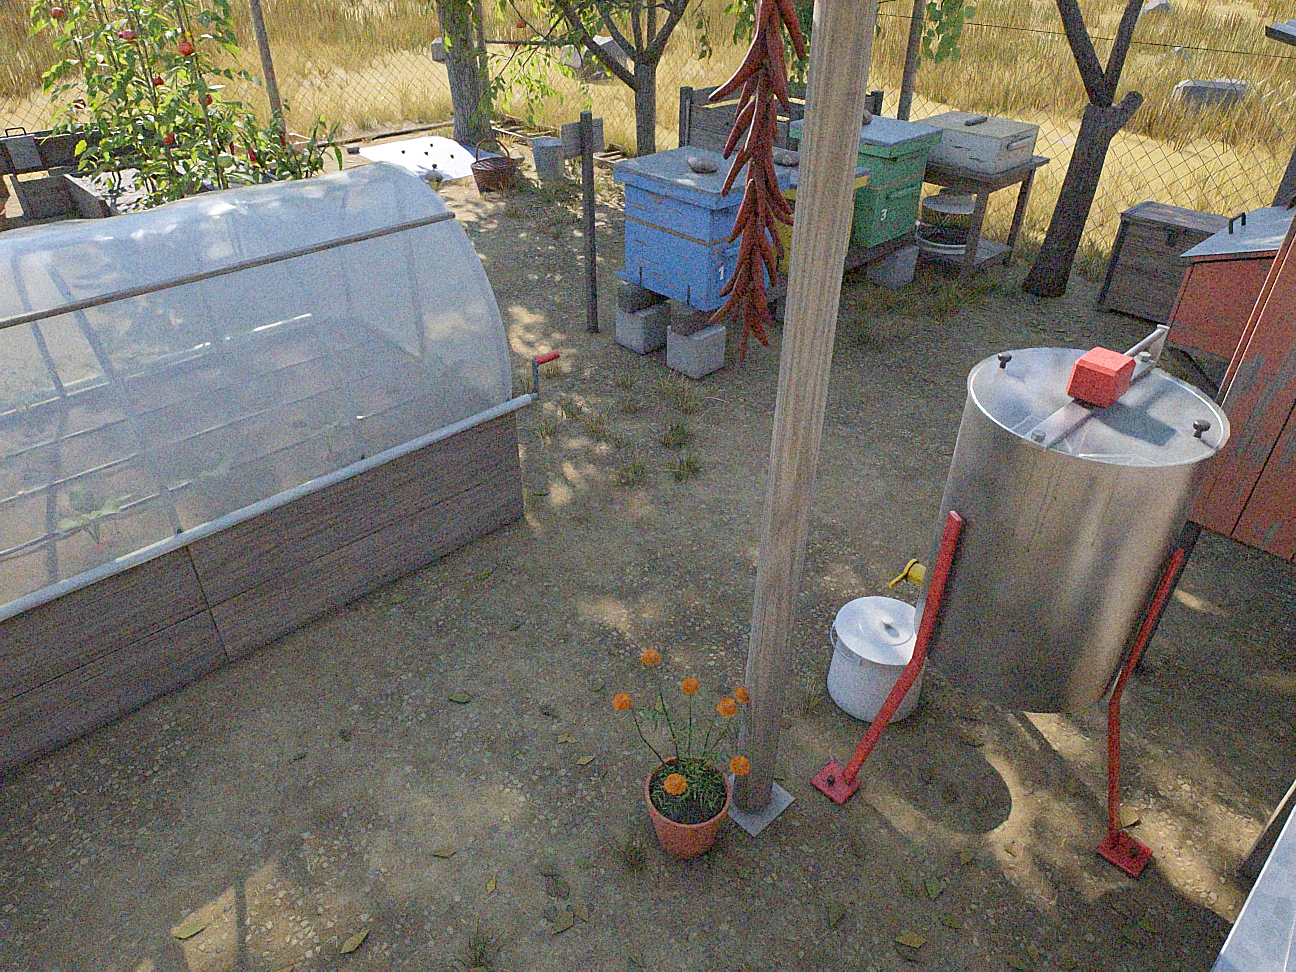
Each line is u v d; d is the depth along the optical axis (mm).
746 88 1299
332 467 2515
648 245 3806
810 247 1285
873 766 2153
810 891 1882
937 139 4328
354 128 7486
